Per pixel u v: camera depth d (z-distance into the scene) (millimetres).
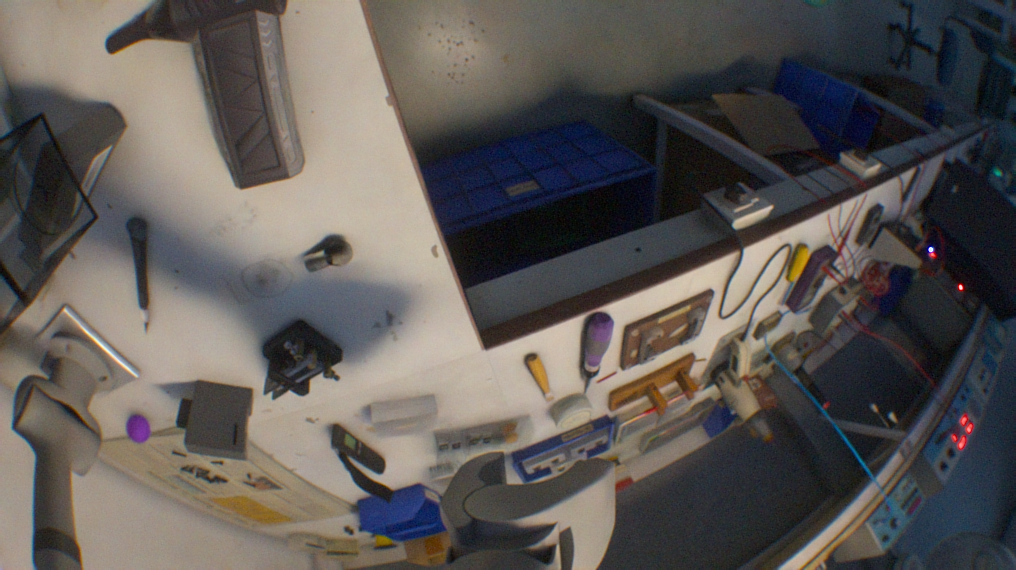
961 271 758
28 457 192
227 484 509
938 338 935
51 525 84
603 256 554
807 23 1025
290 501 619
